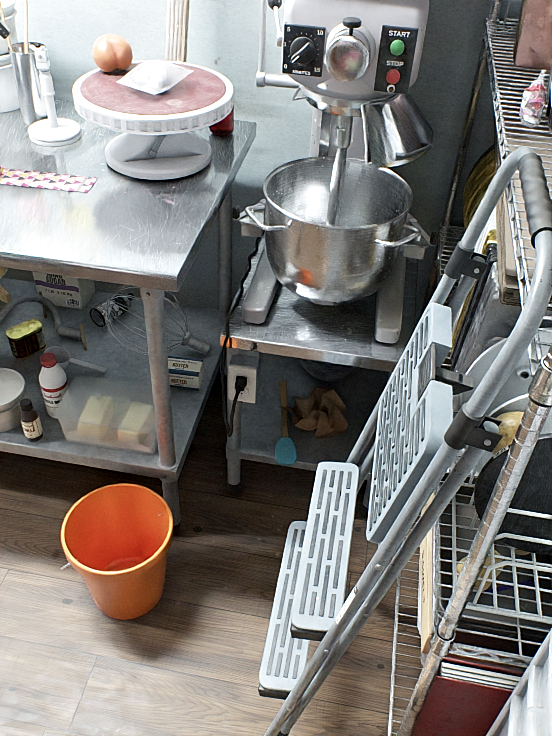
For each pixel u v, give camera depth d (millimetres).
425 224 2100
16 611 1787
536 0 1366
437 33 1753
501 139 1198
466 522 1450
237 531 2000
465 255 1124
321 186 1772
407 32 1261
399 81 1319
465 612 1296
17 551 1918
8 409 1792
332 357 1666
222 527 2008
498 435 844
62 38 1926
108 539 1849
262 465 2188
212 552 1945
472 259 1128
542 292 738
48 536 1958
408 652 1755
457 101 1852
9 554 1910
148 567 1609
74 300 2232
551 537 1169
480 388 813
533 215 806
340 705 1649
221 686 1669
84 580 1676
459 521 1451
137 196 1549
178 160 1631
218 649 1737
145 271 1335
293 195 1756
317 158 1726
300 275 1590
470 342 1363
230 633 1770
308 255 1543
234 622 1793
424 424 979
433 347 1073
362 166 1722
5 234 1406
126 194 1553
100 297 2304
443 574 1355
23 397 1827
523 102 1197
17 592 1826
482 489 1140
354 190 1769
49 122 1729
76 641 1735
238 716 1620
